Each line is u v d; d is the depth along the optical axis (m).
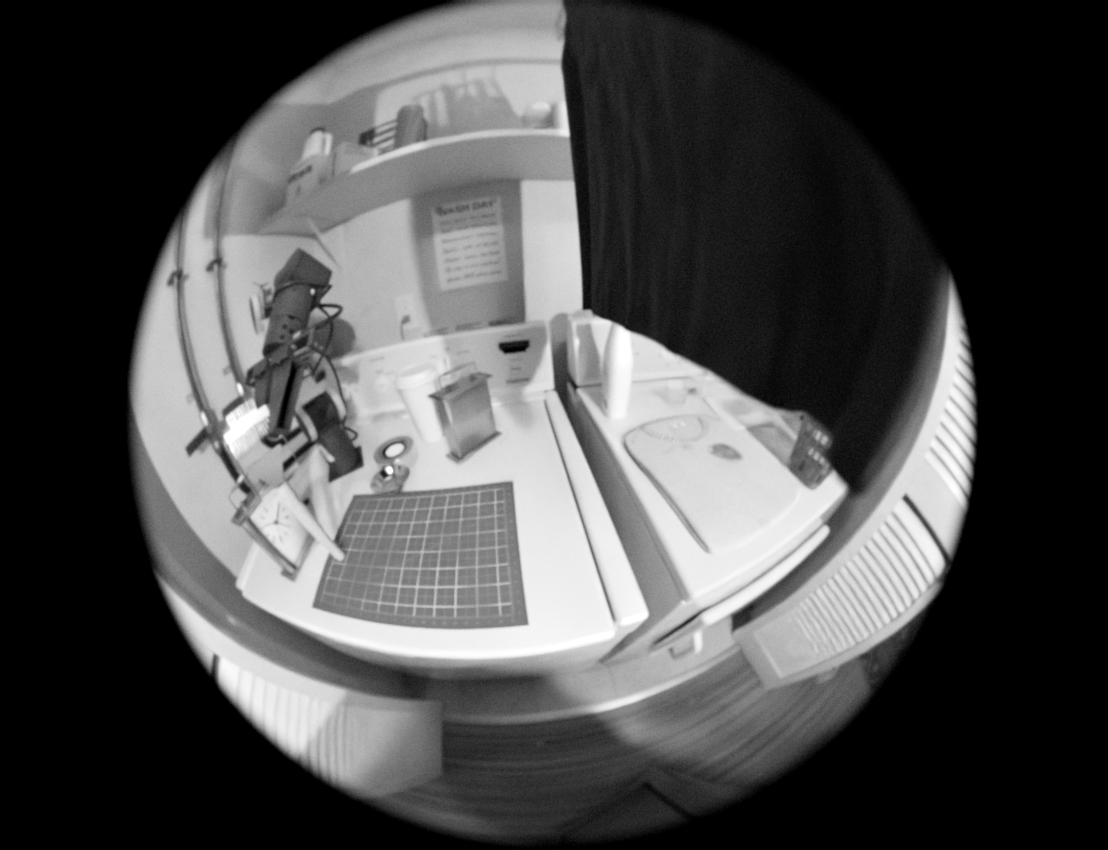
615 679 0.635
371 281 0.620
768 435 0.449
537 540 0.302
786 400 0.067
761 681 0.410
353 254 0.553
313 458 0.449
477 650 0.181
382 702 0.274
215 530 0.147
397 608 0.206
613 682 0.625
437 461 0.439
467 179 0.490
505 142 0.321
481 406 0.444
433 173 0.401
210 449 0.178
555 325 0.823
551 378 0.669
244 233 0.168
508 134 0.293
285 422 0.173
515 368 0.641
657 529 0.306
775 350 0.062
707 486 0.333
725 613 0.301
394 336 0.733
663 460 0.393
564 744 0.399
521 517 0.334
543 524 0.323
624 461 0.423
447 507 0.345
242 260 0.201
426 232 0.587
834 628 0.228
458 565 0.266
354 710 0.182
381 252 0.581
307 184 0.231
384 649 0.164
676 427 0.468
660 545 0.295
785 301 0.053
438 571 0.256
